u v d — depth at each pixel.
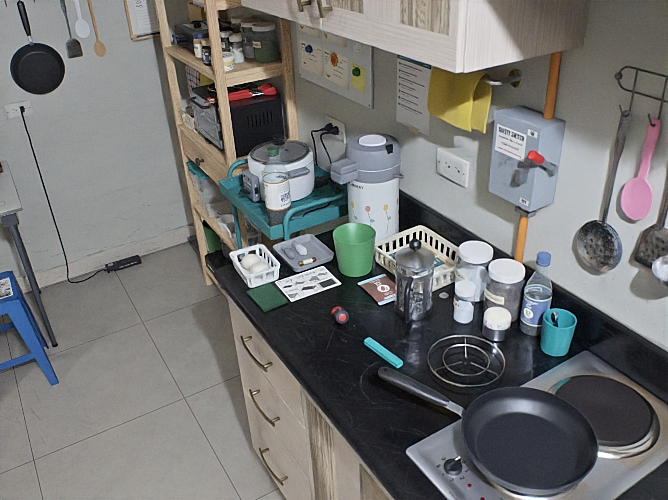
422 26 1.060
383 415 1.234
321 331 1.472
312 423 1.460
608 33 1.102
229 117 2.193
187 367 2.658
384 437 1.186
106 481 2.158
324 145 2.031
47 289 3.228
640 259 1.173
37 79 2.761
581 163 1.249
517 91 1.340
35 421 2.419
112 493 2.113
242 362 1.878
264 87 2.379
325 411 1.270
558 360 1.344
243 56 2.248
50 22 2.734
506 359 1.356
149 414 2.429
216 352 2.734
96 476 2.178
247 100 2.302
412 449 1.151
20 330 2.431
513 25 1.042
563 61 1.209
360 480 1.295
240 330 1.779
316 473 1.560
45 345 2.820
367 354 1.394
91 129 3.038
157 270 3.337
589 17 1.126
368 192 1.690
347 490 1.390
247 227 2.622
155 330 2.888
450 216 1.694
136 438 2.325
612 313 1.297
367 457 1.155
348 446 1.294
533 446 1.118
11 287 2.443
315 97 2.163
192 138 2.589
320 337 1.453
